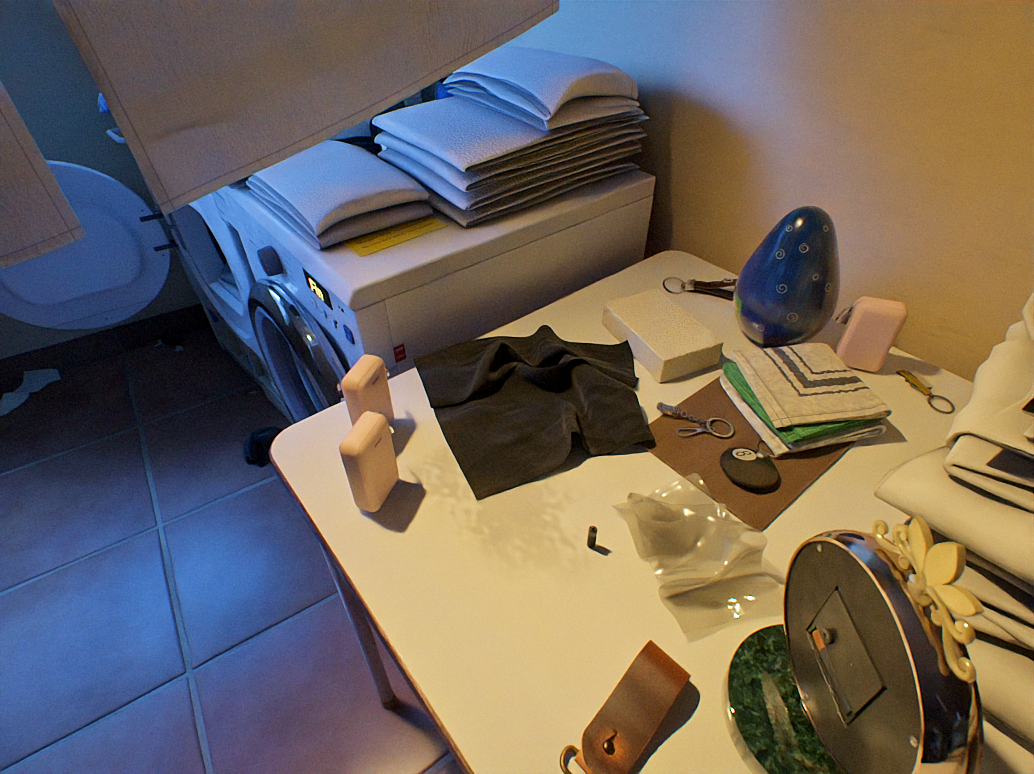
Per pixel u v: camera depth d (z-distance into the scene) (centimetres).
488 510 54.8
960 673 26.2
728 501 55.2
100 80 52.3
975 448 40.4
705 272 89.1
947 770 26.9
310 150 84.4
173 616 123.9
